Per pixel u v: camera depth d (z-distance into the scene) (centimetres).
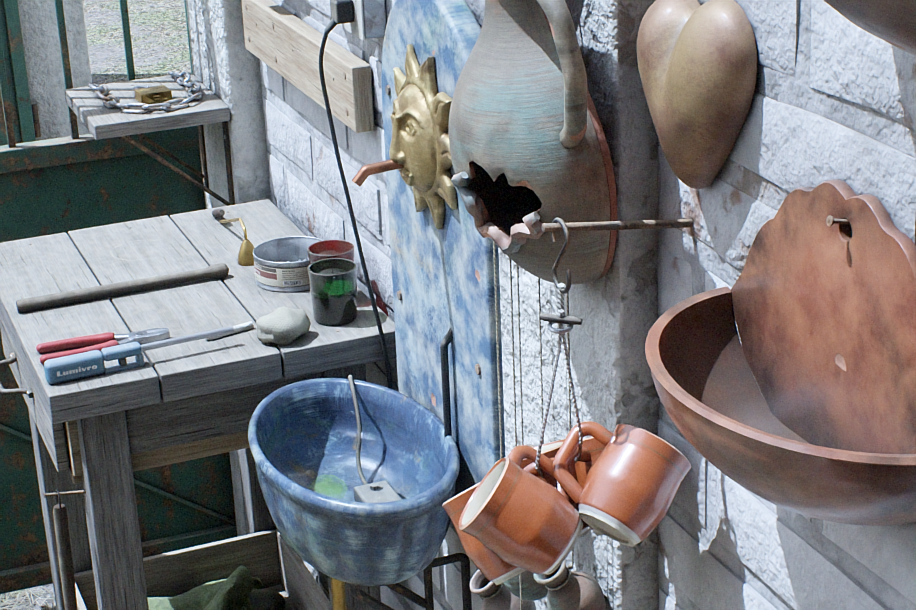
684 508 176.2
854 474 128.1
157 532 348.2
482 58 166.6
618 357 174.7
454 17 201.9
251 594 298.9
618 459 163.5
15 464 333.6
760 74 148.9
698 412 135.4
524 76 162.8
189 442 246.4
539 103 161.9
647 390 176.9
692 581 177.1
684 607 180.8
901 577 142.0
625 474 162.5
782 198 149.3
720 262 161.1
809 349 146.4
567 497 166.7
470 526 160.6
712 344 156.0
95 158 317.8
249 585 292.9
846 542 148.7
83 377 233.5
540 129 161.7
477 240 205.0
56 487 290.2
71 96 304.6
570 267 169.5
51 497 290.4
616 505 162.0
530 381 196.3
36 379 237.9
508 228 180.1
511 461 162.4
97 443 237.8
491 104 164.3
